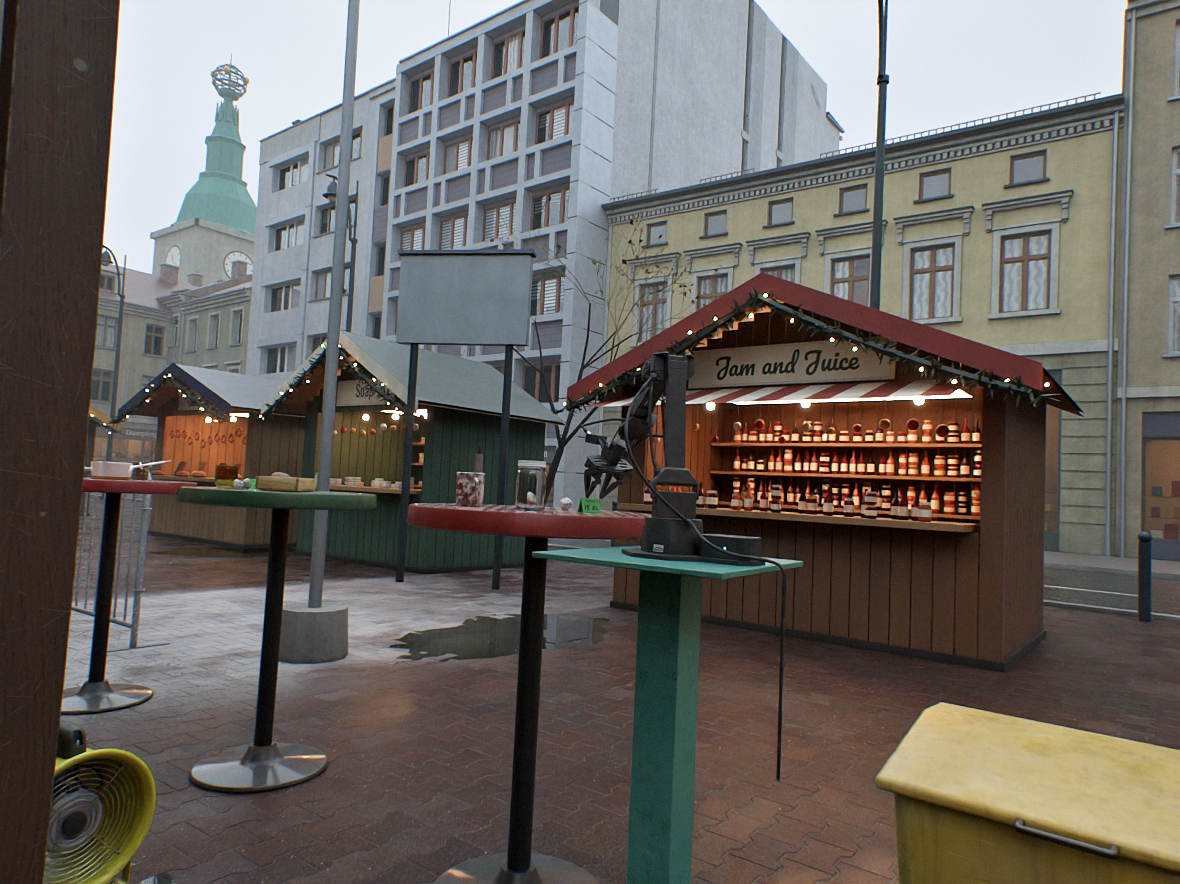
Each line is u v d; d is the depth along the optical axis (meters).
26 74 0.726
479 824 2.556
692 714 1.642
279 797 2.701
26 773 0.729
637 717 1.628
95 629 3.721
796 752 3.440
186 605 6.419
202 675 4.253
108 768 2.127
